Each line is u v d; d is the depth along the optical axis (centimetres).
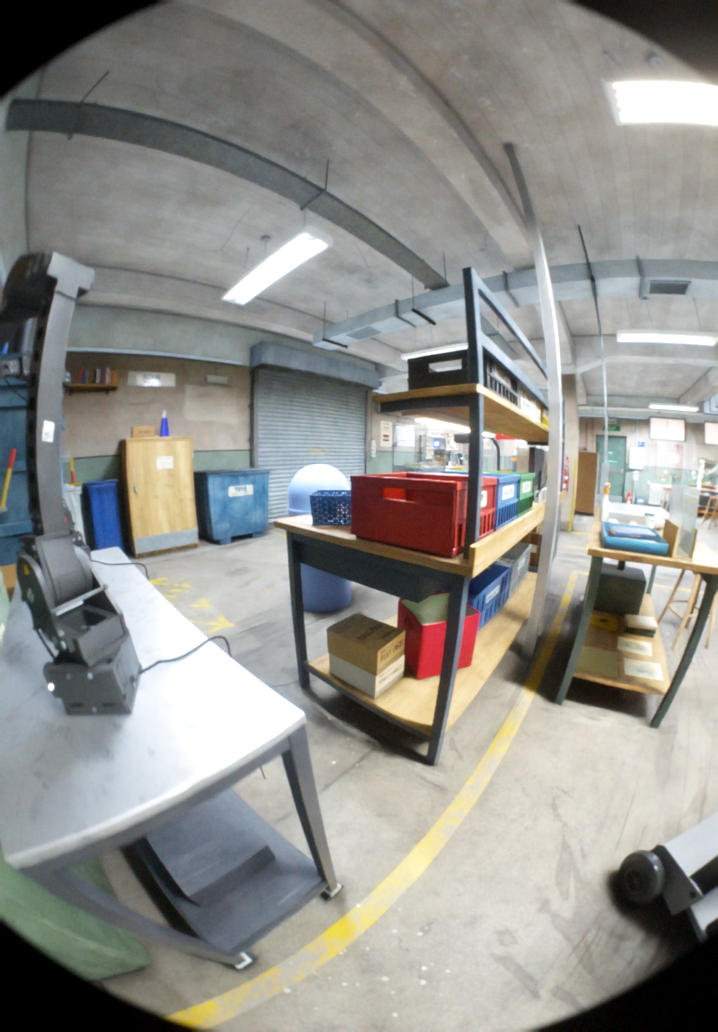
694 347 275.3
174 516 346.1
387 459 754.9
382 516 90.8
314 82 64.0
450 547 77.4
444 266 253.7
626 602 153.6
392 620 175.5
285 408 517.3
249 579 279.7
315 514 117.7
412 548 86.6
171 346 358.4
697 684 95.4
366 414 665.9
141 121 49.1
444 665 85.6
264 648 172.7
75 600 24.6
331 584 221.3
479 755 95.4
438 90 68.3
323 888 37.3
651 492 693.5
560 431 133.5
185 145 76.9
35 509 22.7
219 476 372.1
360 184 159.6
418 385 94.8
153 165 100.4
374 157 130.5
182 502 352.5
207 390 413.7
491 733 106.2
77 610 27.7
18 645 28.8
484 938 25.3
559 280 196.1
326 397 582.5
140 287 234.3
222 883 30.6
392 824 68.6
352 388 631.3
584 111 53.6
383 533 91.3
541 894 34.5
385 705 107.1
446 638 84.4
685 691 94.9
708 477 564.2
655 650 114.1
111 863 33.6
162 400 365.5
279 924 26.0
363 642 113.1
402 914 36.7
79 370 270.2
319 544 116.6
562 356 408.7
